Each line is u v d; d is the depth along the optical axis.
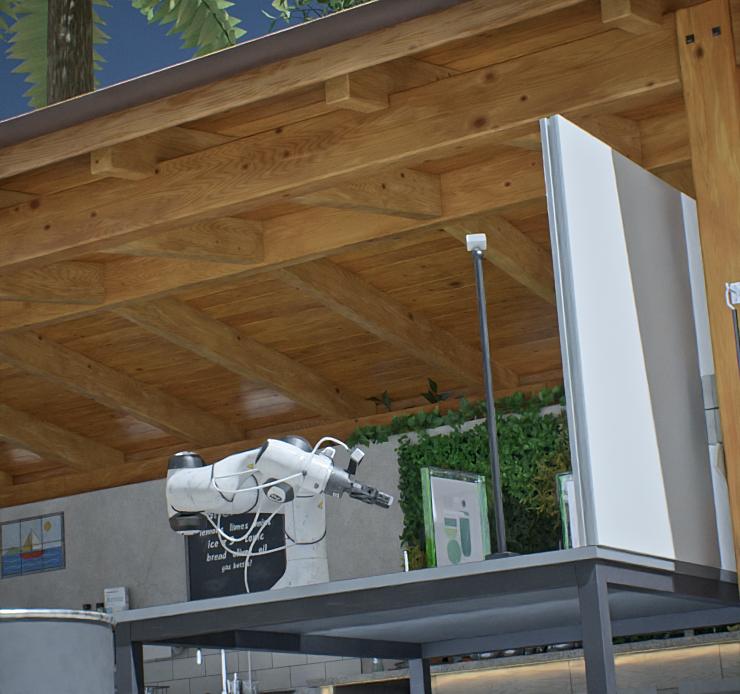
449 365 8.682
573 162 4.316
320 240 7.430
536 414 8.621
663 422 4.519
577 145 4.354
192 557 9.561
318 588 4.408
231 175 5.506
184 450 10.324
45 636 3.085
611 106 4.935
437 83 5.173
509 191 7.008
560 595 4.792
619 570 4.181
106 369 9.192
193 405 9.734
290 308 8.491
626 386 4.358
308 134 5.380
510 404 8.765
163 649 9.422
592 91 4.914
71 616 3.122
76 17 14.419
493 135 5.088
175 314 8.367
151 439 10.276
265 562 9.319
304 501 5.184
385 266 8.037
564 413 8.592
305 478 4.790
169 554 9.663
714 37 4.750
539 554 4.138
